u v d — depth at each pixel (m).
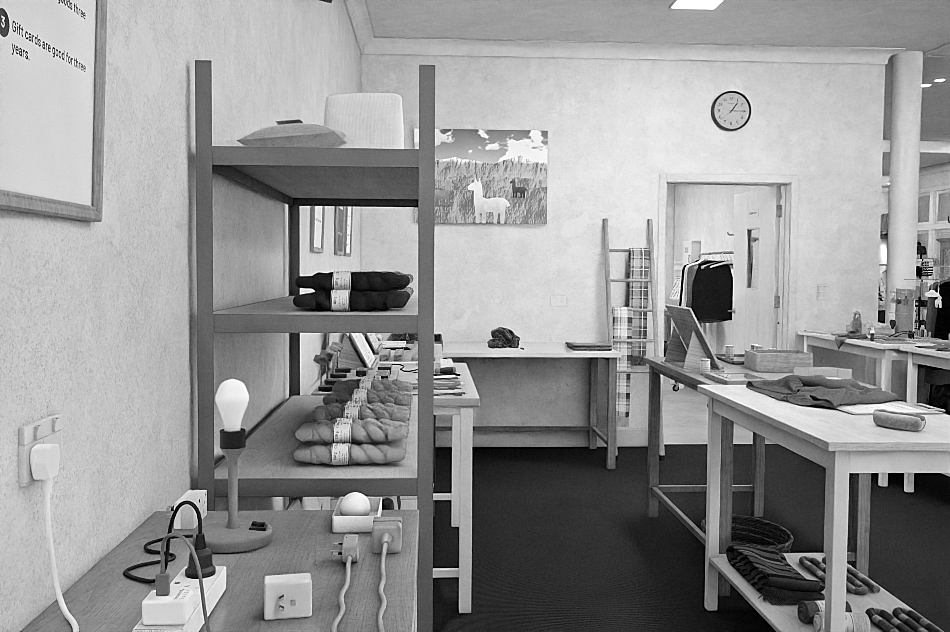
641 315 6.764
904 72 6.915
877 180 6.947
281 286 3.155
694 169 6.866
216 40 2.179
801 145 6.901
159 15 1.720
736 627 3.439
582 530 4.699
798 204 6.923
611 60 6.791
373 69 6.700
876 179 6.946
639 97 6.816
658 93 6.823
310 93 3.895
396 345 5.632
